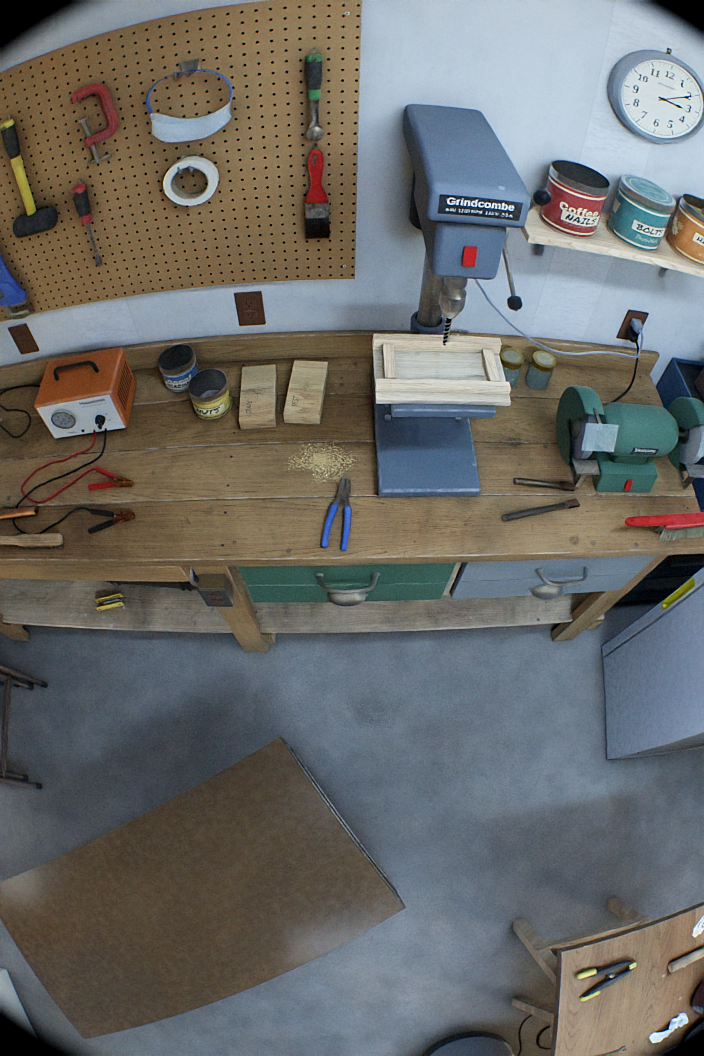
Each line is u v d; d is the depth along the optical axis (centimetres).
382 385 102.2
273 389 134.8
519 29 63.3
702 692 125.9
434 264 78.5
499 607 185.5
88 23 53.6
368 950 149.1
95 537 119.5
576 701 192.5
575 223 91.5
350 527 122.2
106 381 121.3
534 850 166.6
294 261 115.8
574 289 124.8
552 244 95.1
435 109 78.1
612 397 142.9
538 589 139.5
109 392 120.0
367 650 201.1
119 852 125.0
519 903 156.9
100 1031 92.3
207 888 122.5
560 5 56.1
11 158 73.6
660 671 152.1
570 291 125.6
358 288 126.8
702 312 126.1
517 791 177.3
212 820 132.1
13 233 94.4
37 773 171.5
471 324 137.9
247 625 170.8
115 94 70.1
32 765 172.7
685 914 92.4
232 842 129.5
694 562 158.5
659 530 123.9
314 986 141.1
